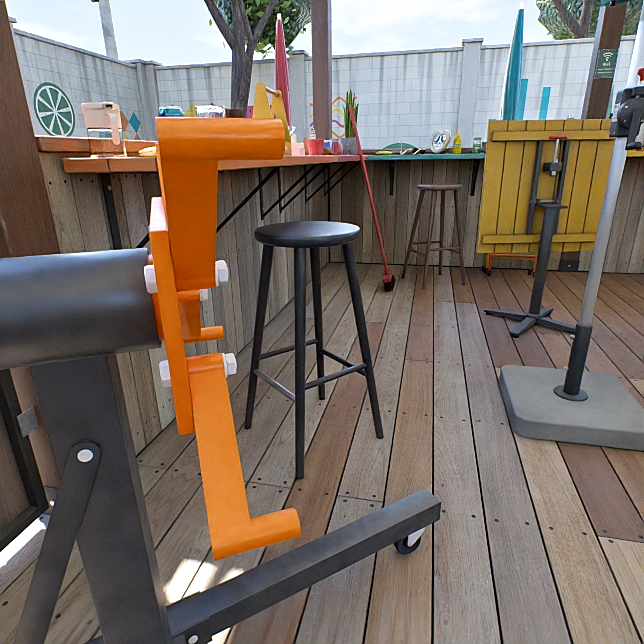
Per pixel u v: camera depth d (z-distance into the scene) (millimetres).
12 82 962
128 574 531
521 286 3398
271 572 915
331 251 4218
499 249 2561
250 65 7159
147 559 534
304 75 8753
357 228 1354
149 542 565
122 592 536
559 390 1732
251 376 1574
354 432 1653
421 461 1471
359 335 1463
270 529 334
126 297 413
